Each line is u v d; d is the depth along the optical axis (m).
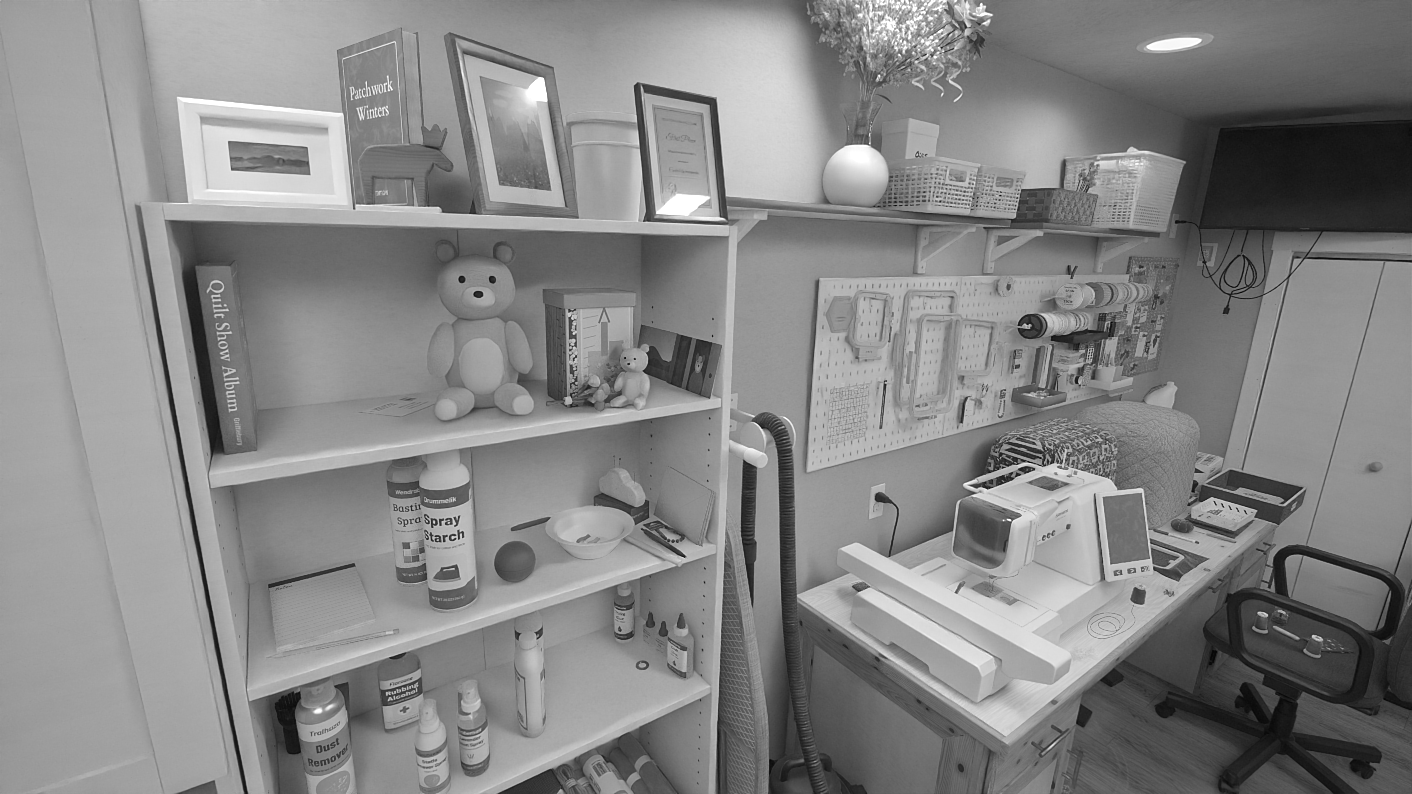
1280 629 2.073
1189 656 2.526
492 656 1.325
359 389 1.070
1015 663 1.366
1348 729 2.341
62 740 0.635
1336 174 2.487
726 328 1.113
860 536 2.022
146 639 0.654
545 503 1.322
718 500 1.193
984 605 1.614
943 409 1.988
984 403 2.177
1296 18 1.580
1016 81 1.996
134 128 0.685
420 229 1.072
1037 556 1.828
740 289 1.524
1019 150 2.085
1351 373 2.674
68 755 0.641
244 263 0.941
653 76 1.277
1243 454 3.014
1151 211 2.232
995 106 1.959
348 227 1.010
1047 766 1.572
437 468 0.927
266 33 0.911
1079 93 2.230
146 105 0.787
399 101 0.870
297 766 1.062
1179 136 2.796
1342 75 2.047
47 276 0.560
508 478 1.262
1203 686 2.576
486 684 1.278
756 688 1.287
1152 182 2.104
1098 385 2.673
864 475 1.965
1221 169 2.679
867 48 1.371
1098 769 2.150
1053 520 1.676
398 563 1.035
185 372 0.686
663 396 1.145
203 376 0.811
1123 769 2.151
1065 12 1.613
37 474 0.584
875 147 1.689
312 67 0.951
